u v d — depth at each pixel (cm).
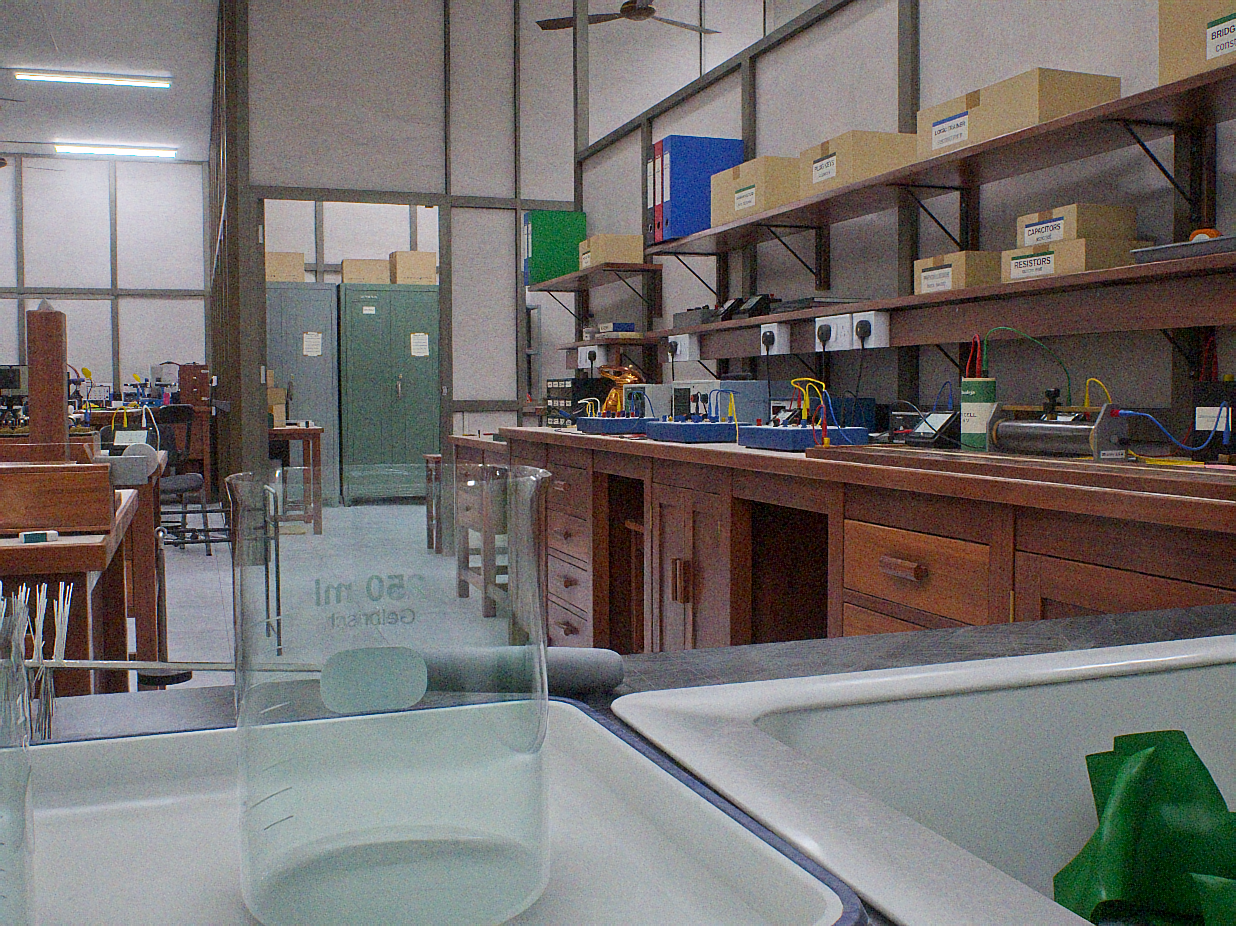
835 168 313.2
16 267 1285.5
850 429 261.7
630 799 32.1
